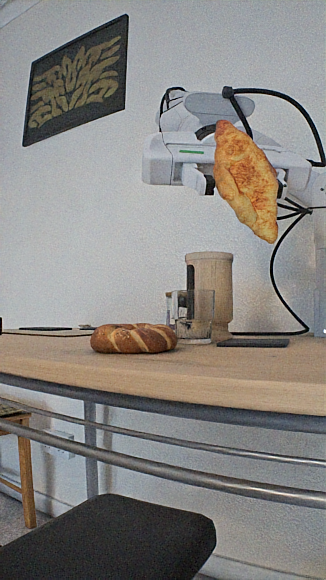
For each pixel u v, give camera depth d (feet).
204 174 1.454
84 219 4.439
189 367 1.198
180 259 3.750
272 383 0.929
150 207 3.962
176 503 3.634
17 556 0.494
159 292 3.856
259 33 3.393
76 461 4.356
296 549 2.976
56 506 4.459
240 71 3.492
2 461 5.135
